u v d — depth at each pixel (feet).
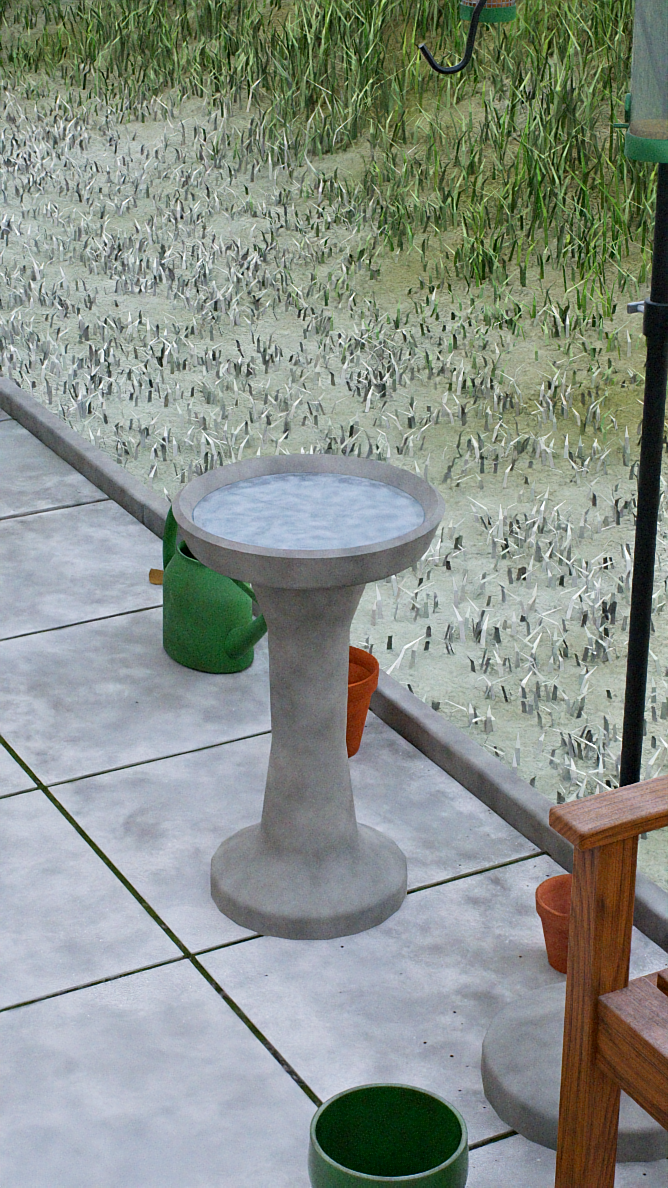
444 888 11.171
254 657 13.594
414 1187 8.280
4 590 14.474
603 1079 8.025
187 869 11.337
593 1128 8.095
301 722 10.604
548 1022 9.676
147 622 14.047
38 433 17.108
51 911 10.973
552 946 10.440
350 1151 8.844
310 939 10.737
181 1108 9.549
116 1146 9.313
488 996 10.320
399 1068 9.813
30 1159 9.232
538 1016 9.752
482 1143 9.365
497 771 11.978
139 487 15.766
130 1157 9.248
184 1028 10.082
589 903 7.729
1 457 16.698
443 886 11.196
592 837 7.524
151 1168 9.184
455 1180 8.400
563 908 10.618
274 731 10.737
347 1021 10.135
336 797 10.798
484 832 11.687
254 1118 9.489
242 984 10.400
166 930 10.833
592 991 7.835
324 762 10.709
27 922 10.881
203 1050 9.930
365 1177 8.270
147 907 11.021
